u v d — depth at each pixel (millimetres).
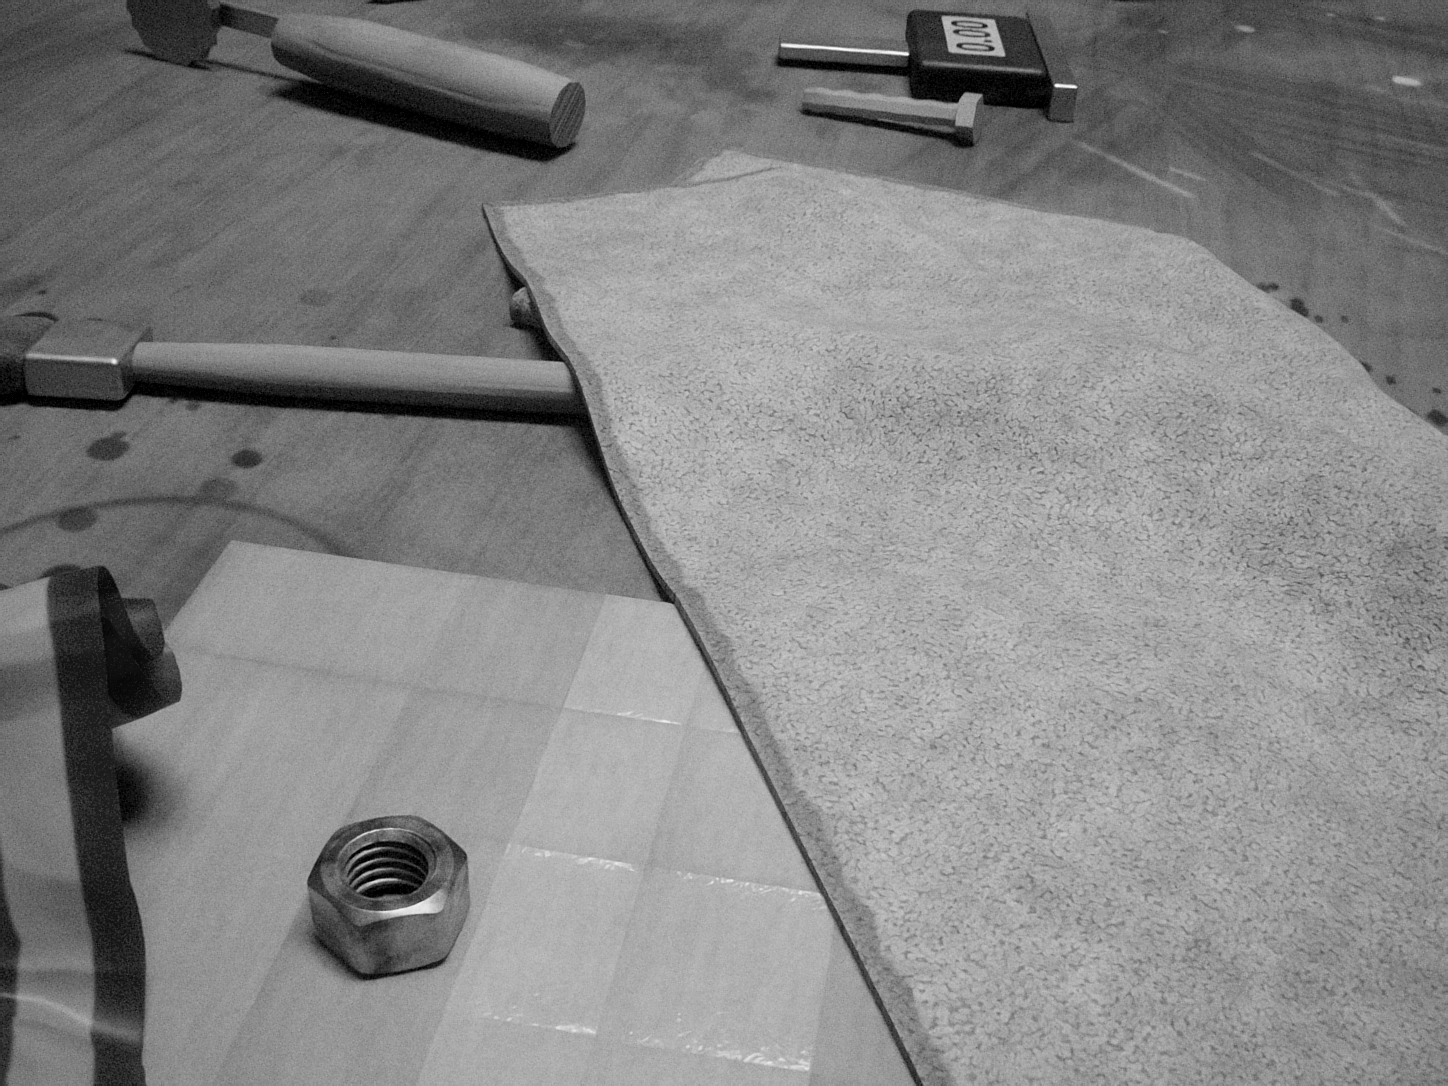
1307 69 586
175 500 319
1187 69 576
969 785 254
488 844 241
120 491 320
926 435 336
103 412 344
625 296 381
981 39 545
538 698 269
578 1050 211
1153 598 301
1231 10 643
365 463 333
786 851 244
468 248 420
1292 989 223
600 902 233
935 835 245
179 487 322
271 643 277
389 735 260
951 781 255
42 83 509
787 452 338
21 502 315
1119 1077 209
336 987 218
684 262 406
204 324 379
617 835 245
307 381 346
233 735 258
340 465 332
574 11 591
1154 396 330
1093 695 271
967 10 618
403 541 311
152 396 351
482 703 268
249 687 267
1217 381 331
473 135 485
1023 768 258
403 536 313
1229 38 611
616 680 274
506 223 429
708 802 251
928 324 373
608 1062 210
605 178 462
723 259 408
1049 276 412
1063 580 305
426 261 412
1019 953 226
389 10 583
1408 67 598
